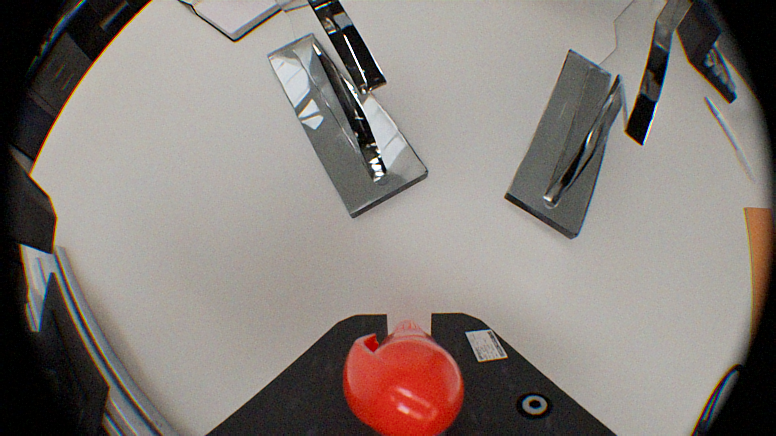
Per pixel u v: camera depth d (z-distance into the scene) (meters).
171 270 0.179
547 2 0.252
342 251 0.179
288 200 0.191
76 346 0.115
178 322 0.167
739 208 0.165
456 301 0.166
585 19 0.244
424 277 0.172
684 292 0.152
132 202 0.199
